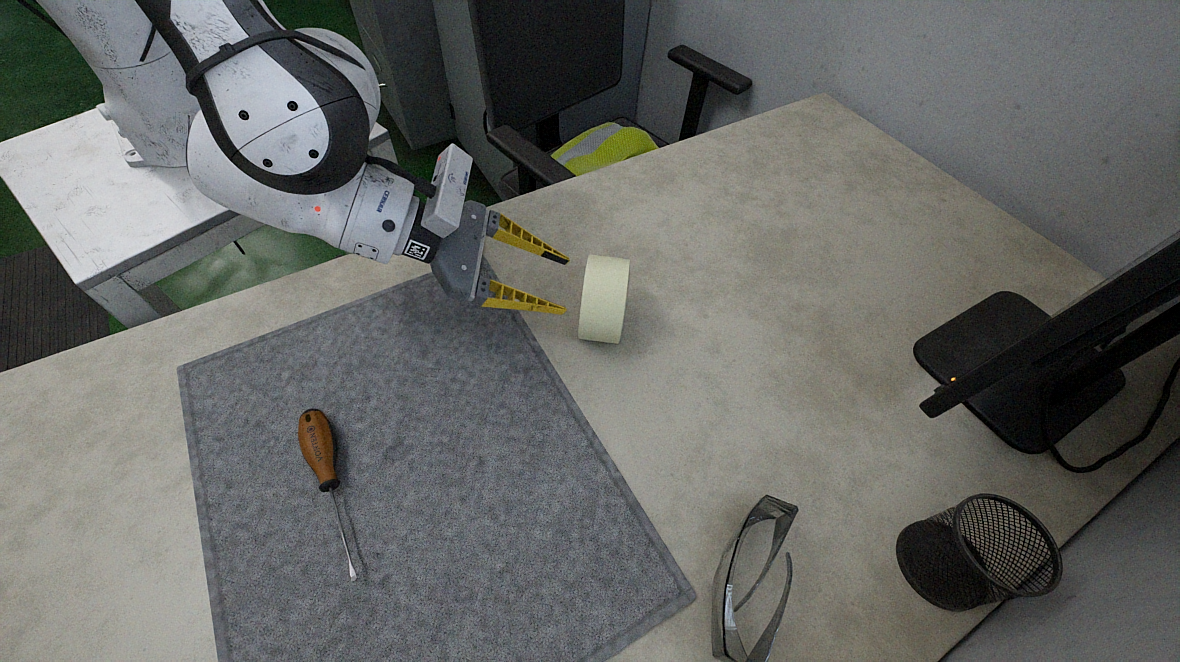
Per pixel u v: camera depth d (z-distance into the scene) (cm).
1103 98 69.6
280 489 52.2
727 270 72.8
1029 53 74.5
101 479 52.6
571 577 48.3
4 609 45.7
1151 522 45.3
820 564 50.2
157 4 30.0
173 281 163.5
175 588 47.1
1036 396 61.0
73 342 148.1
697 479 54.8
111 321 153.7
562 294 69.2
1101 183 73.2
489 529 50.6
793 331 66.8
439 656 44.3
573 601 47.2
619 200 80.8
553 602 47.1
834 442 57.8
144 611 45.9
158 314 72.5
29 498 51.3
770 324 67.3
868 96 97.8
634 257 73.6
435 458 54.7
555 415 58.1
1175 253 29.9
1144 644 30.8
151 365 60.6
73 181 73.5
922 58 87.1
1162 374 64.8
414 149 207.6
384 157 85.9
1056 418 59.3
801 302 69.7
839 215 80.5
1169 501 46.9
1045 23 71.7
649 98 158.1
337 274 69.9
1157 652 29.4
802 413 59.8
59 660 43.6
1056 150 76.2
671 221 78.4
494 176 179.6
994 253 76.6
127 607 46.1
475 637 45.2
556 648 45.0
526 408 58.5
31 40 248.1
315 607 46.2
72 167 75.3
